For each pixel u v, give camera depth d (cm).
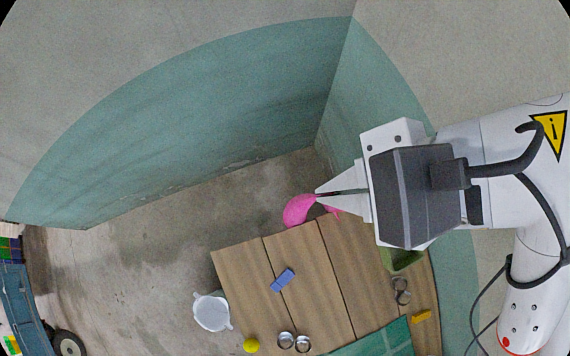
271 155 139.5
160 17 28.2
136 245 130.2
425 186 7.1
